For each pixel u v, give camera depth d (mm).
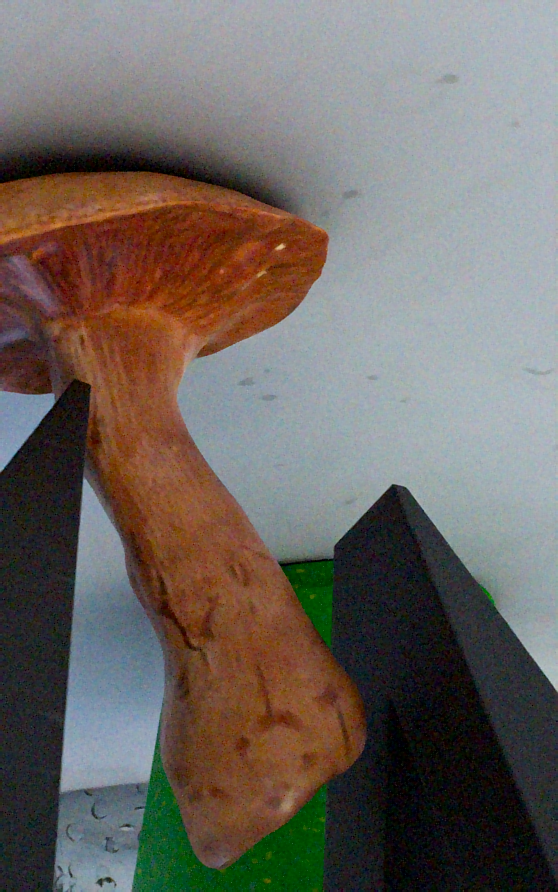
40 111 129
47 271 130
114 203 123
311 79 126
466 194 141
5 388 153
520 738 123
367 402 177
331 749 126
